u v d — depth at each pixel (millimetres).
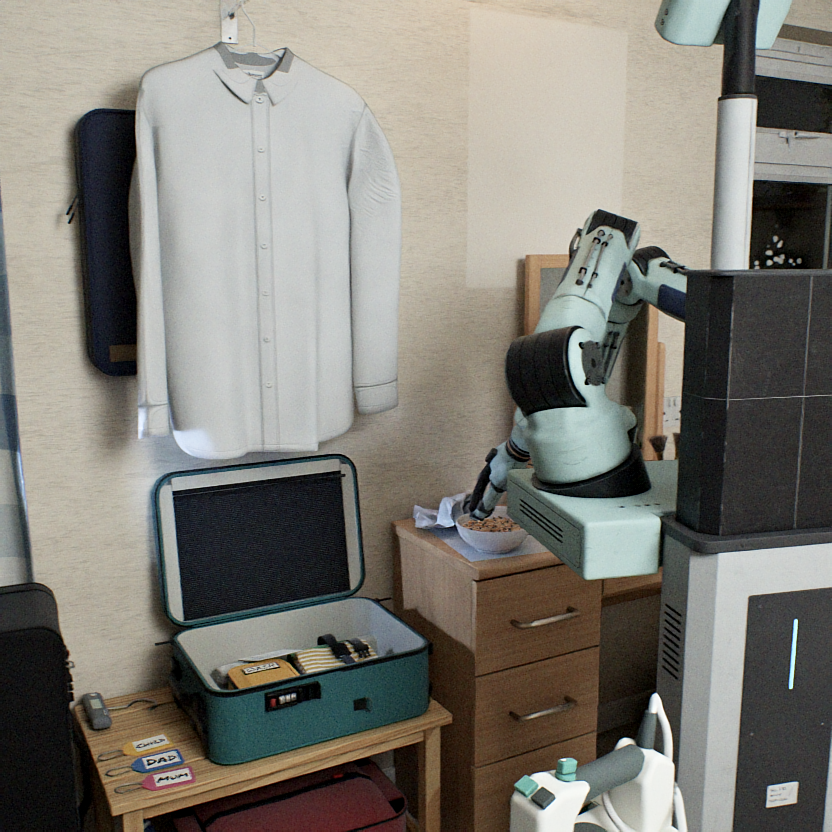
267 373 1857
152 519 1975
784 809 1234
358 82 2046
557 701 2064
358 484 2199
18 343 1795
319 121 1835
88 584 1930
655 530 1224
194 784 1638
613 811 841
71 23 1752
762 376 1134
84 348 1855
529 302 2265
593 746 2139
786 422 1153
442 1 2112
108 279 1787
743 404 1134
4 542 1797
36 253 1786
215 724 1686
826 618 1196
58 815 1620
